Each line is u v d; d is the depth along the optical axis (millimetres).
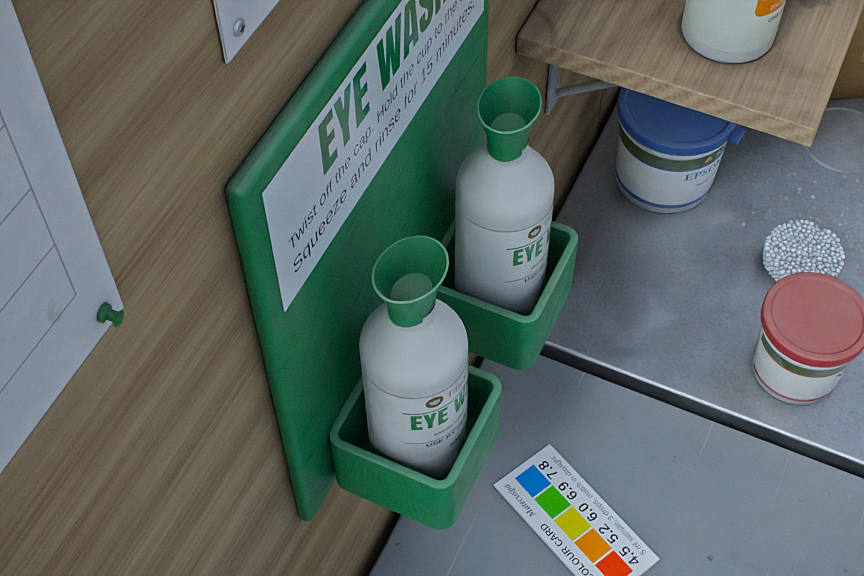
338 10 624
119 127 472
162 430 605
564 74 1151
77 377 510
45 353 476
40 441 500
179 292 570
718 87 908
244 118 569
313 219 659
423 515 833
